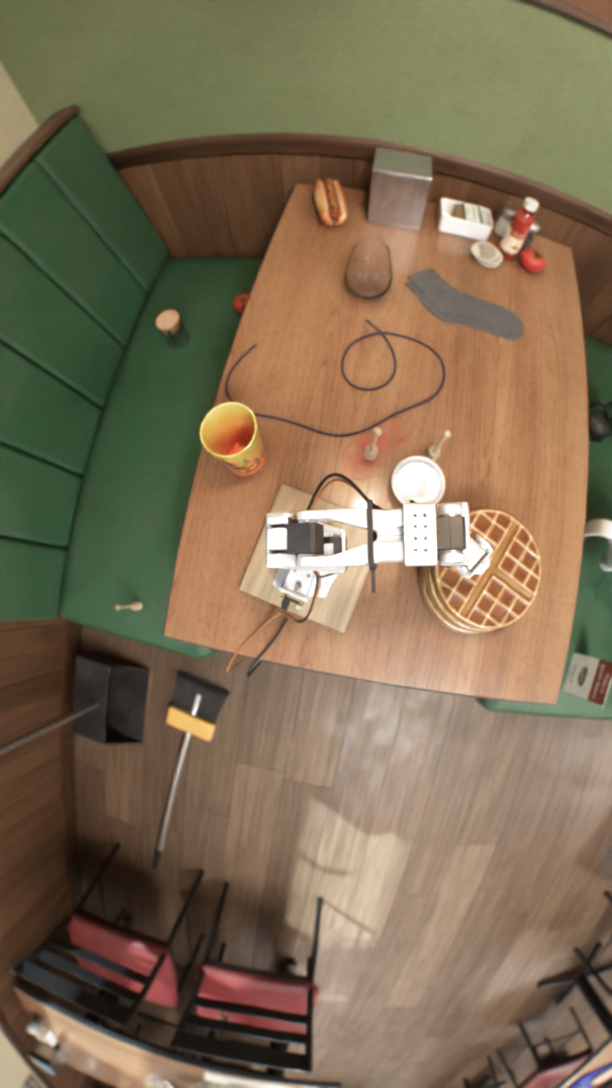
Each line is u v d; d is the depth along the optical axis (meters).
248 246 0.966
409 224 0.671
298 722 1.346
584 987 1.090
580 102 0.307
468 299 0.667
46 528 0.817
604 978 1.220
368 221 0.681
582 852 1.301
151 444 0.936
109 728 1.334
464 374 0.660
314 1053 1.198
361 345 0.662
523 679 0.627
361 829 1.319
